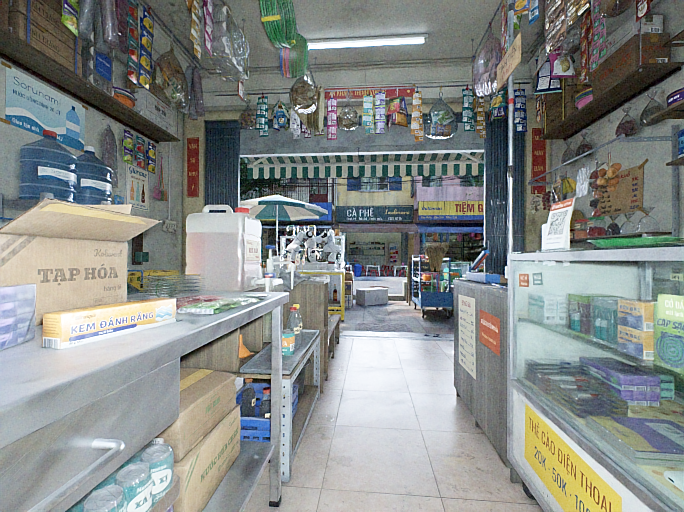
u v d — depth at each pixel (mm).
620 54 2107
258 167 5394
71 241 607
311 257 4808
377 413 1754
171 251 3460
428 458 1359
